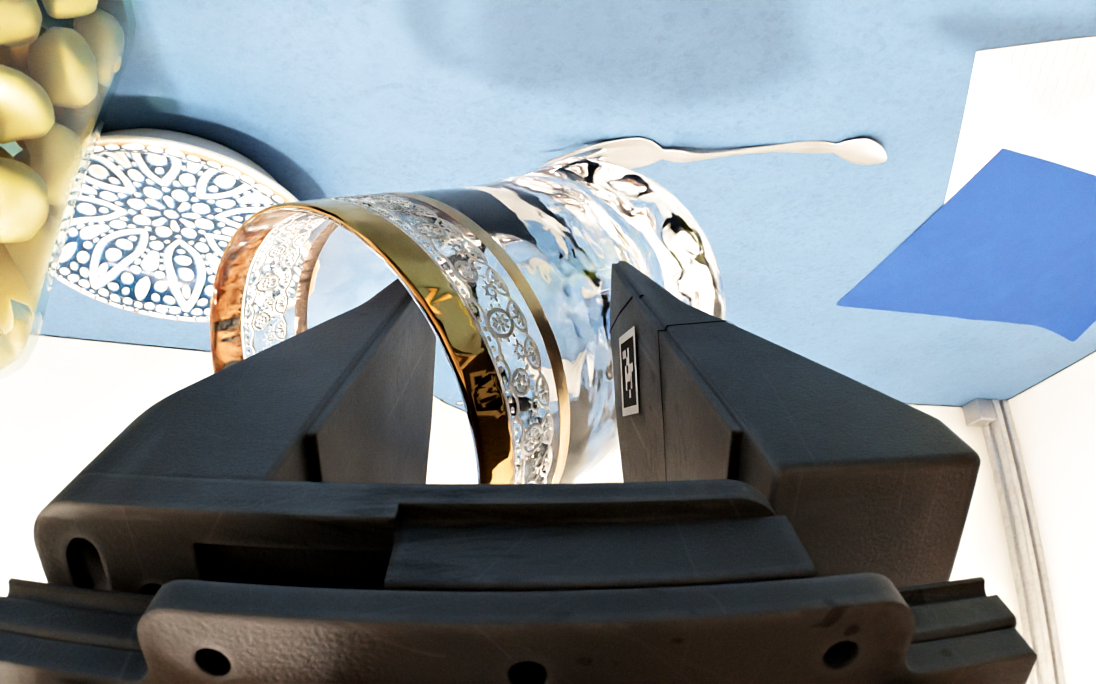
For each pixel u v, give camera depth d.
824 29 0.339
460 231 0.126
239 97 0.361
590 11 0.329
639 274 0.124
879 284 0.570
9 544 0.497
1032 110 0.385
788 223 0.491
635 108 0.389
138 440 0.063
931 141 0.415
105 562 0.054
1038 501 0.782
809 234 0.504
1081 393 0.741
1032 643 0.723
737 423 0.070
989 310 0.619
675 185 0.450
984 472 0.823
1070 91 0.369
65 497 0.053
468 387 0.108
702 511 0.056
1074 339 0.655
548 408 0.124
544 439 0.124
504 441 0.114
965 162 0.431
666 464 0.094
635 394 0.111
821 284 0.567
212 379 0.078
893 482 0.062
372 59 0.347
